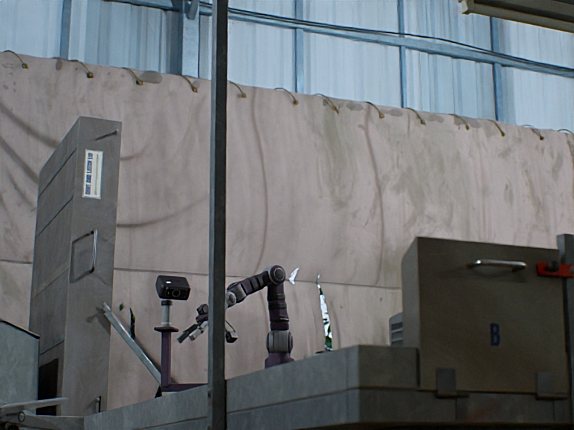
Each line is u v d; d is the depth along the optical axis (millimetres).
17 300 5807
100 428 3326
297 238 6515
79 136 4545
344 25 7216
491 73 7607
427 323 1845
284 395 2049
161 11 6731
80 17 6507
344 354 1833
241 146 6546
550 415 1908
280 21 6971
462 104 7451
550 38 7889
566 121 7787
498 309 1907
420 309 1846
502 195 7212
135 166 6265
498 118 7495
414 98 7305
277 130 6663
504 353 1892
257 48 6927
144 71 6478
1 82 6053
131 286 6084
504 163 7308
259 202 6475
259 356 6261
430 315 1851
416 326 1847
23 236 5907
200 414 2479
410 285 1878
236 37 6886
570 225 7347
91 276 4435
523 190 7276
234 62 6842
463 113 7436
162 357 3240
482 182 7178
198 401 2499
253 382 2198
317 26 7071
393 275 6754
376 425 2767
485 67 7598
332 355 1875
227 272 6345
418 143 7068
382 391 1791
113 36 6560
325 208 6632
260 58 6919
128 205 6168
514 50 7731
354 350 1800
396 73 7292
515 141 7414
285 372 2054
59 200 4778
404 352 1822
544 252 1972
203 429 2451
